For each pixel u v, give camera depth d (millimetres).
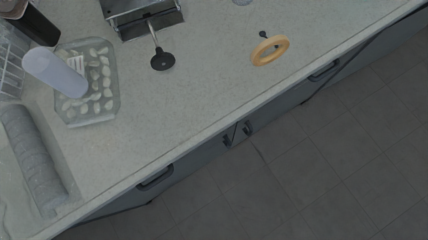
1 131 494
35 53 351
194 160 862
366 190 1289
